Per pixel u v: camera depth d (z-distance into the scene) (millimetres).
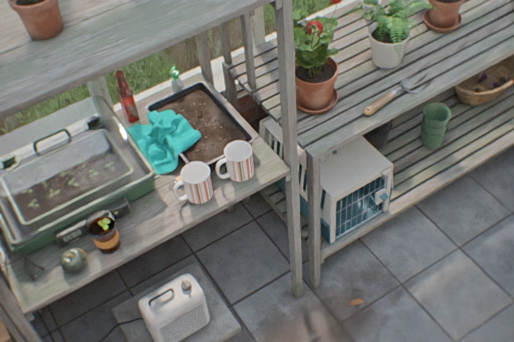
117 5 1575
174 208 1980
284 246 2801
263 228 2871
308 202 2287
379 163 2434
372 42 2256
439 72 2290
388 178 2479
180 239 2861
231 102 2510
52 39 1506
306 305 2612
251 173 2028
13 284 1844
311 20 2042
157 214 1969
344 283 2665
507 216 2827
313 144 2111
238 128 2138
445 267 2683
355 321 2553
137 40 1483
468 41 2387
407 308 2575
